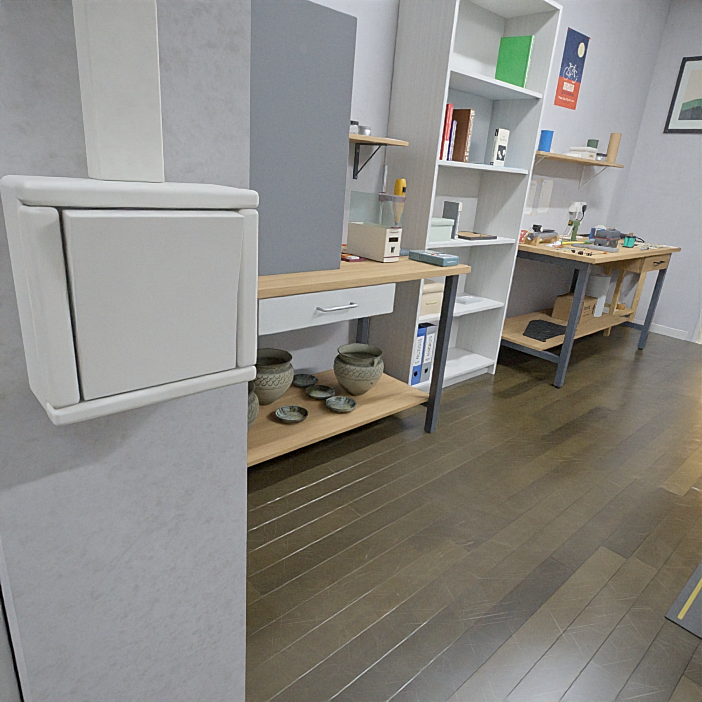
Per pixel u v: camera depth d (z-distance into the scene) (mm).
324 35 328
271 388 1978
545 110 3144
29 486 182
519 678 1201
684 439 2450
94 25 144
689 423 2628
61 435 184
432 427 2299
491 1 2395
